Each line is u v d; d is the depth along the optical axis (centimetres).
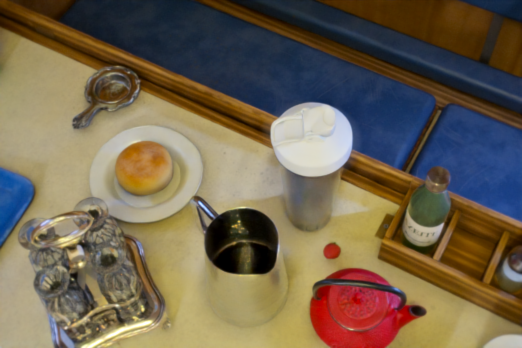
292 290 100.6
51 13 170.4
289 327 97.9
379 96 154.9
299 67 159.7
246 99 155.7
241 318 95.7
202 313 99.3
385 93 155.2
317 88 156.6
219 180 110.2
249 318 95.7
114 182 109.9
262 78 158.5
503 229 98.4
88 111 115.7
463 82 157.6
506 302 93.7
